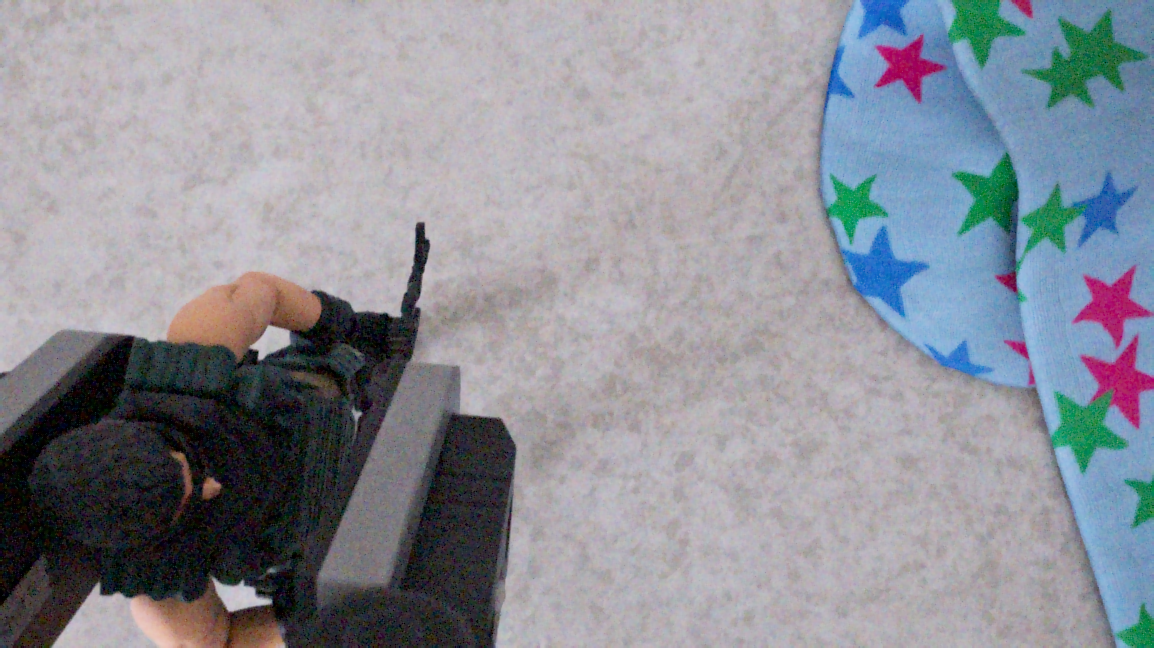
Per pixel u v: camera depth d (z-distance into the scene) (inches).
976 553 7.14
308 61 7.27
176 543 3.35
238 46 7.26
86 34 7.22
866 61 7.35
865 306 7.28
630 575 7.02
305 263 7.13
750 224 7.30
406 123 7.26
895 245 7.08
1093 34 6.92
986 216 6.93
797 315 7.25
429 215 7.20
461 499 3.35
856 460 7.17
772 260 7.28
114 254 7.08
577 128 7.31
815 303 7.27
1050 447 7.24
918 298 7.10
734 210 7.31
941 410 7.23
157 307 7.05
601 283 7.21
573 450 7.09
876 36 7.36
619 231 7.25
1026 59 6.84
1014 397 7.26
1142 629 7.00
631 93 7.36
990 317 7.13
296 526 4.01
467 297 7.16
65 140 7.14
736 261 7.27
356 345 4.70
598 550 7.03
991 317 7.13
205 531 3.42
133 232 7.10
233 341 3.76
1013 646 7.09
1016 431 7.24
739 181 7.33
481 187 7.24
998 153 6.84
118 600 6.85
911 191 7.05
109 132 7.16
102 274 7.06
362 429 3.40
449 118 7.28
